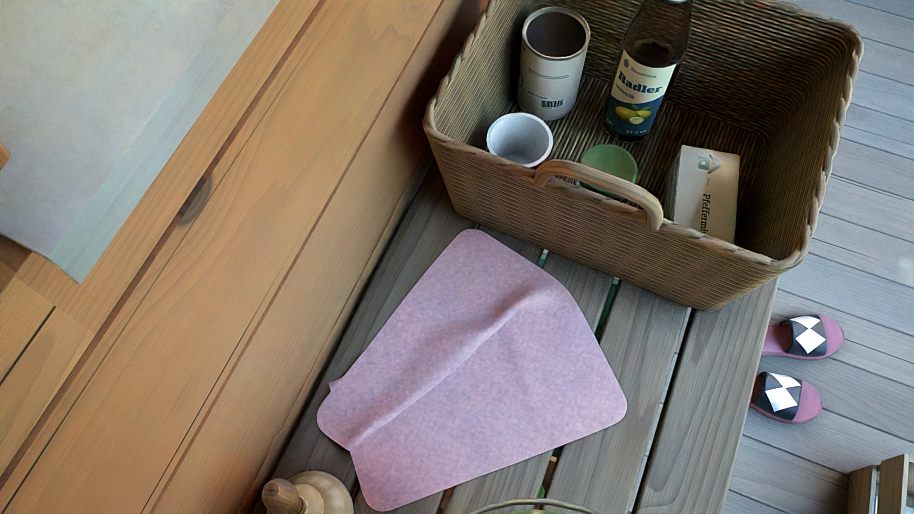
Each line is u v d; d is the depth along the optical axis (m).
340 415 0.720
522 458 0.702
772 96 0.818
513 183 0.677
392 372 0.739
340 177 0.610
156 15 0.285
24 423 0.338
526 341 0.754
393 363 0.743
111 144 0.267
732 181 0.753
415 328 0.762
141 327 0.404
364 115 0.612
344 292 0.733
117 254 0.360
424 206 0.828
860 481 1.416
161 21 0.286
